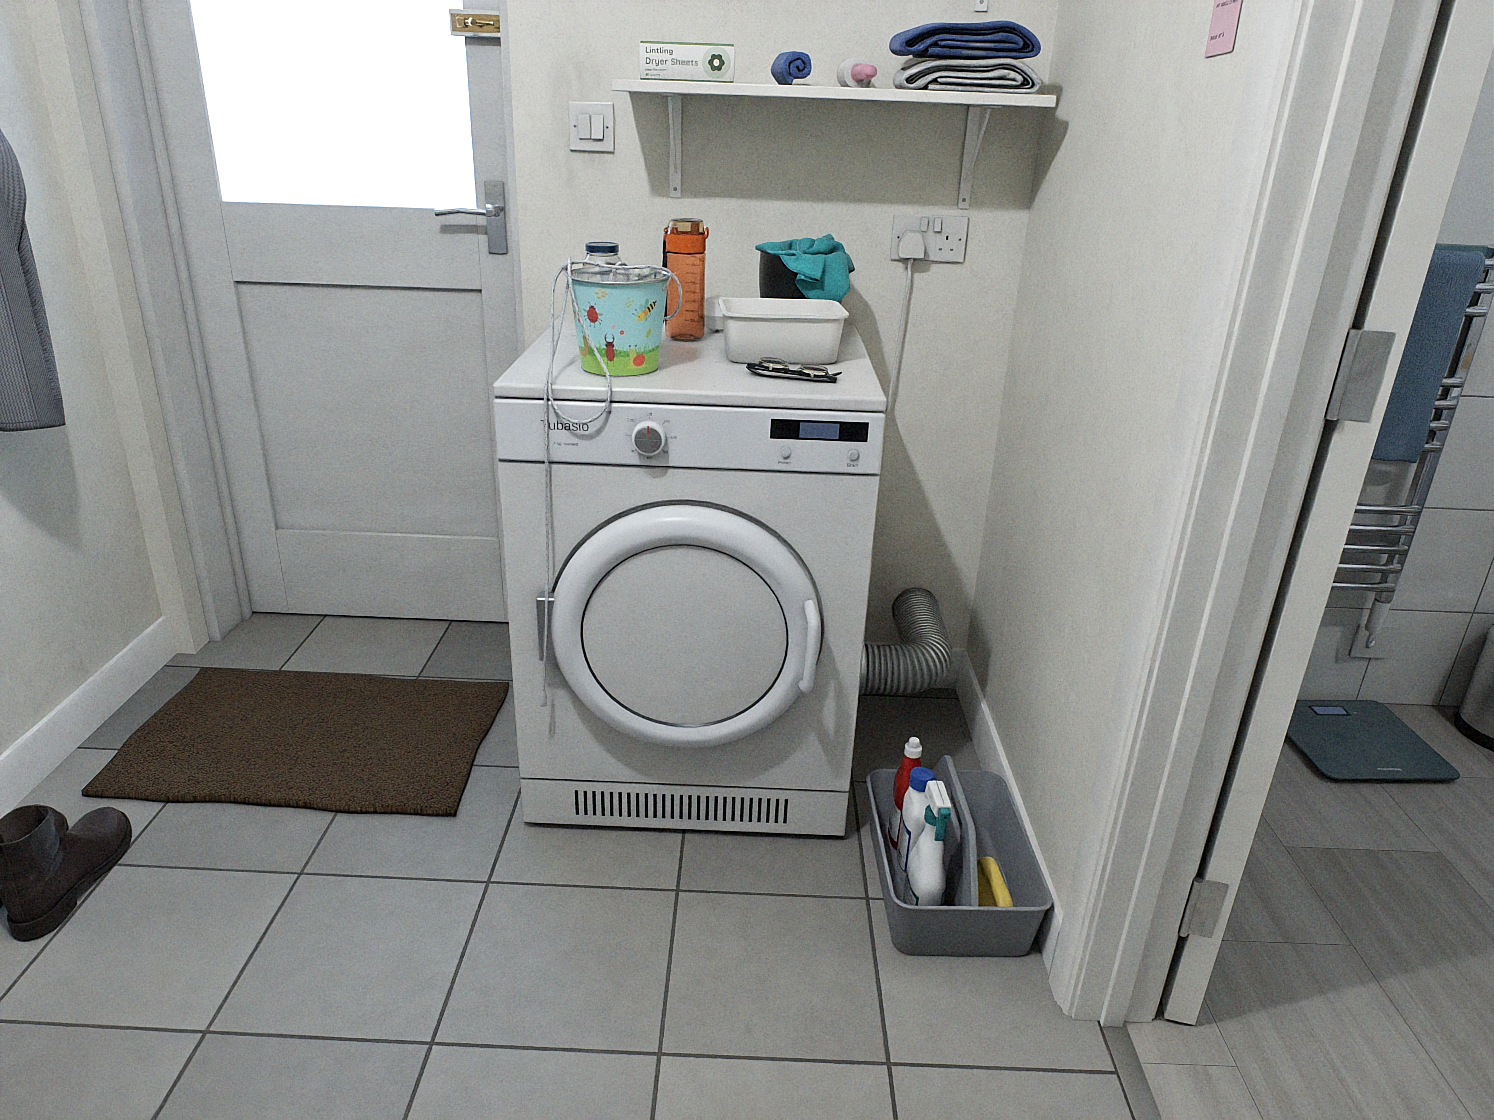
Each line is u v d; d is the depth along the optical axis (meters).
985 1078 1.419
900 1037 1.478
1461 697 2.364
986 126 1.886
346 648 2.452
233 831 1.836
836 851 1.844
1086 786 1.501
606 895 1.722
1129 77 1.435
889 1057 1.446
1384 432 2.008
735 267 2.003
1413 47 0.969
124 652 2.206
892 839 1.845
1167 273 1.277
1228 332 1.094
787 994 1.543
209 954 1.573
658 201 1.955
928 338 2.053
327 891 1.707
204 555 2.370
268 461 2.433
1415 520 2.105
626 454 1.556
